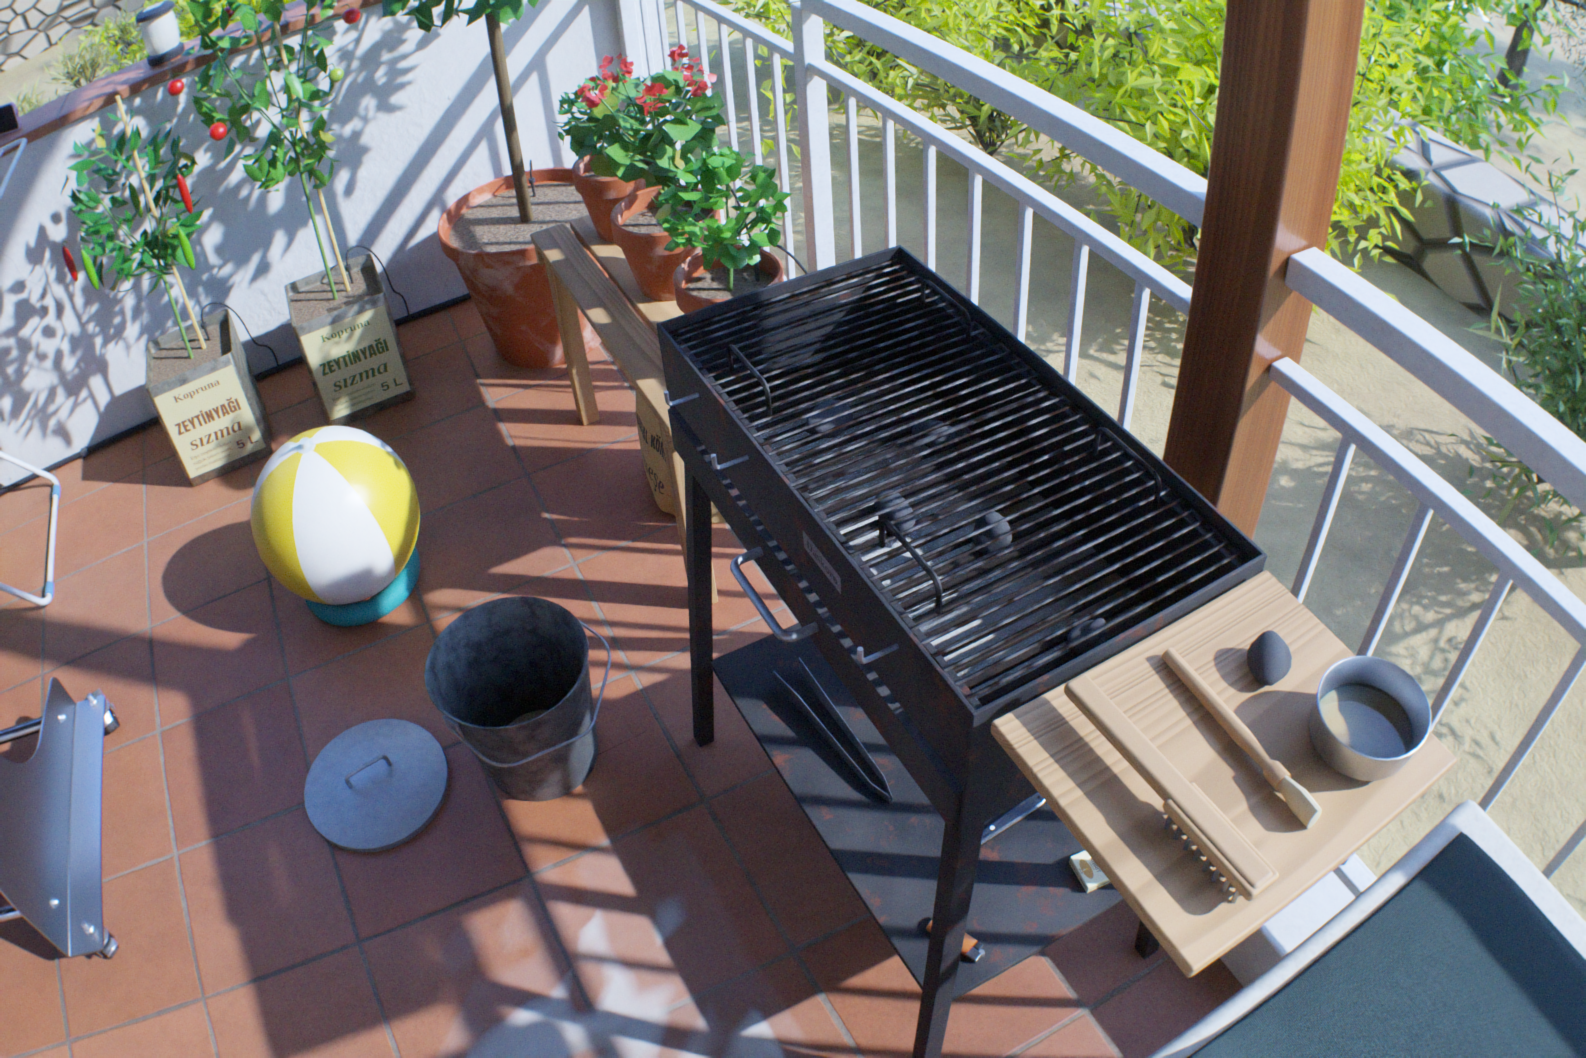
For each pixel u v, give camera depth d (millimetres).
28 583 2143
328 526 1810
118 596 2097
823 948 1499
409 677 1909
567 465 2315
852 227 1890
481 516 2214
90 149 2073
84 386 2398
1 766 1358
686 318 1246
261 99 1887
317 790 1706
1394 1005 667
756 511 1142
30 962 1433
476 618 1698
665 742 1785
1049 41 2660
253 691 1894
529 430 2412
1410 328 899
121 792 1716
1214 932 672
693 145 1681
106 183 2144
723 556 2092
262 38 2143
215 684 1908
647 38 2472
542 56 2543
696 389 1181
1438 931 704
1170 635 867
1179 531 964
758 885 1582
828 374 1164
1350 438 1017
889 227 1774
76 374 2368
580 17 2525
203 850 1632
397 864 1622
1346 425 1016
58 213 2112
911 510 1125
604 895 1579
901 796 1442
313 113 2336
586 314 1914
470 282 2418
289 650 1967
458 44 2417
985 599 1111
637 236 1804
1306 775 755
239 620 2031
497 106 2568
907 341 1371
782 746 1514
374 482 1869
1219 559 980
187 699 1881
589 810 1693
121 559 2185
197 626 2023
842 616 1015
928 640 893
